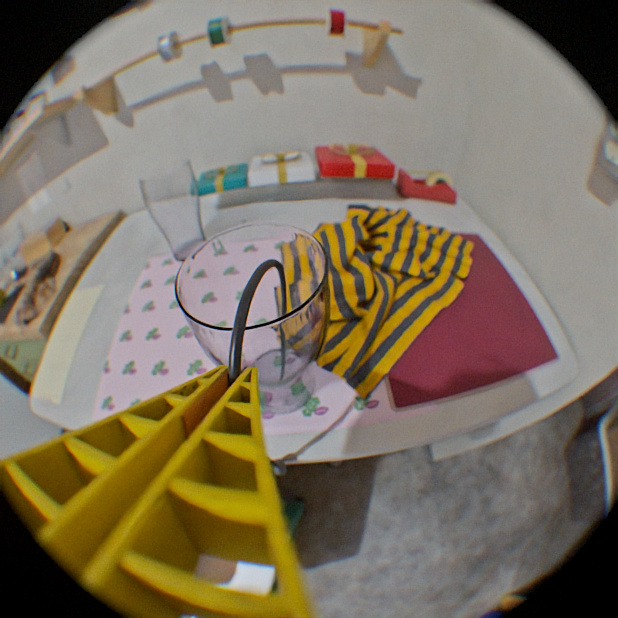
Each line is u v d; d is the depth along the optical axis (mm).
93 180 435
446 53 270
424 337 267
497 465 701
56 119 215
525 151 278
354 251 295
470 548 486
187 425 51
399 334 270
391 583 453
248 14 208
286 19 191
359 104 413
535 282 343
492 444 767
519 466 668
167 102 346
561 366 225
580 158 154
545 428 746
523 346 250
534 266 341
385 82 364
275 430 211
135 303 313
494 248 392
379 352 256
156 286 334
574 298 244
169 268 359
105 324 289
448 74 318
